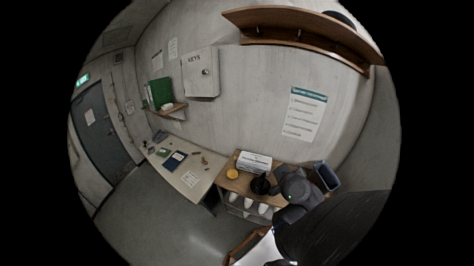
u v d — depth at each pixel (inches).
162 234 23.48
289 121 19.56
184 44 19.04
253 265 6.77
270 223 31.42
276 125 21.53
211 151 37.98
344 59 6.58
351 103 10.08
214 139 33.76
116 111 34.28
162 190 46.28
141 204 33.49
